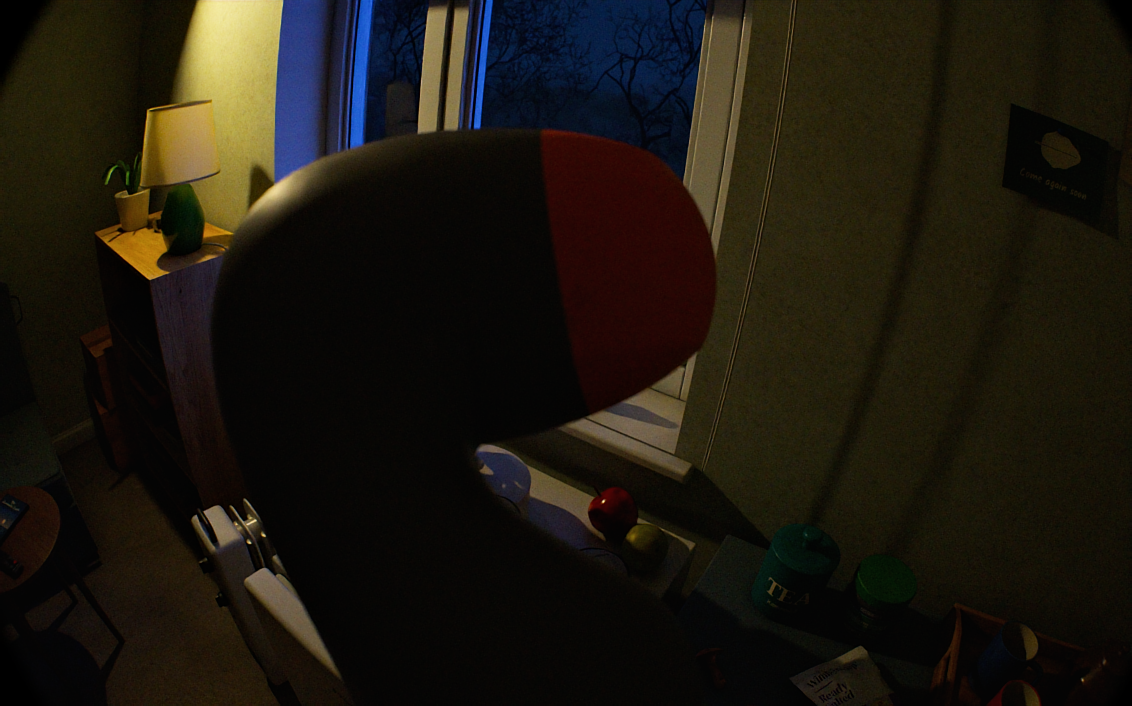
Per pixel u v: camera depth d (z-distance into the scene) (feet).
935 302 2.058
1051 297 1.744
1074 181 1.529
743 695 2.016
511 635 0.524
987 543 2.186
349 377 0.588
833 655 2.189
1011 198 1.730
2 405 4.500
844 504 2.571
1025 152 1.624
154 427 5.204
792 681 2.022
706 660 2.138
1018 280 1.815
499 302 0.627
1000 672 1.734
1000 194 1.754
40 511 3.289
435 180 0.635
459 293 0.618
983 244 1.863
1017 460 2.011
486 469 2.898
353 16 3.900
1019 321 1.860
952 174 1.847
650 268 0.684
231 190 4.643
